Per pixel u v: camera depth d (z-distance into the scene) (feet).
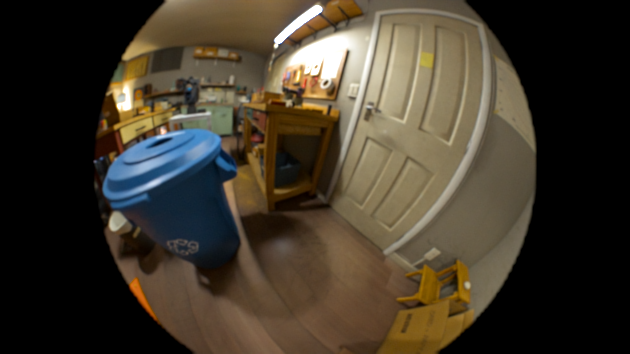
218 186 1.152
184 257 0.564
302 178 3.912
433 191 1.402
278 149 5.661
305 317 0.827
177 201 0.486
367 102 2.224
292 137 4.904
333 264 1.970
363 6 1.009
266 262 1.693
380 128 2.150
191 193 0.647
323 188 3.891
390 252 2.095
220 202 1.202
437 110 1.128
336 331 0.572
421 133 1.487
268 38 3.992
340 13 1.398
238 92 6.973
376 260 2.075
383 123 2.070
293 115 2.097
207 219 0.910
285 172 3.088
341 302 1.146
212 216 1.012
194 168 0.646
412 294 0.964
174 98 3.253
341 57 2.237
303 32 2.686
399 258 1.874
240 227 2.205
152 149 0.358
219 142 1.137
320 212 3.461
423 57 0.905
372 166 2.476
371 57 1.709
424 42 0.702
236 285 1.017
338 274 1.744
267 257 1.803
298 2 1.386
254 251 1.819
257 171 3.590
